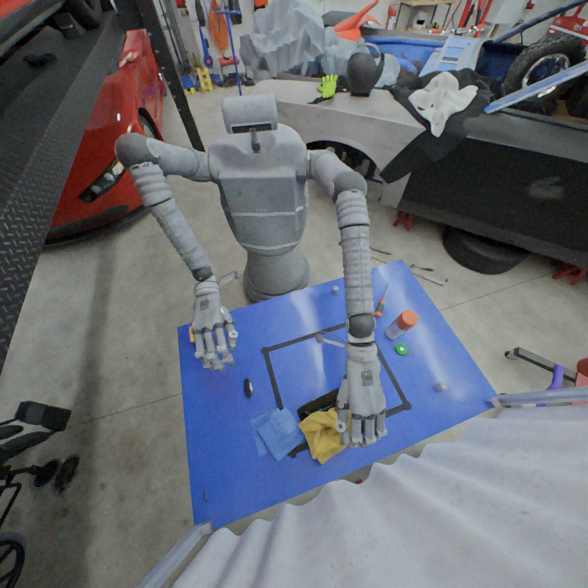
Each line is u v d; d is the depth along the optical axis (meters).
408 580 0.299
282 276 1.584
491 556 0.274
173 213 0.701
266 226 1.223
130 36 2.986
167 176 2.828
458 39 1.989
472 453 0.594
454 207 1.658
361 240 0.615
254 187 1.030
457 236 1.965
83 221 1.997
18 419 1.386
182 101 2.312
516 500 0.366
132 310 1.887
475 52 1.769
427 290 1.930
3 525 1.197
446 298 1.887
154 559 1.136
